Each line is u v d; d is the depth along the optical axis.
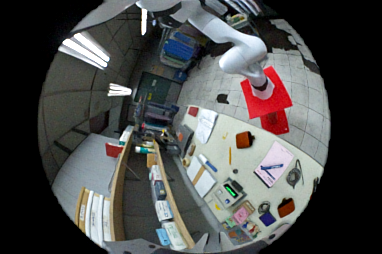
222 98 1.775
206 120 0.785
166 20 0.131
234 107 1.451
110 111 2.185
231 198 0.296
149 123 2.360
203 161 0.672
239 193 0.325
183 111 3.544
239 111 1.339
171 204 0.347
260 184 0.257
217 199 0.360
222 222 0.287
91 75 0.722
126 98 3.486
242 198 0.306
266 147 0.301
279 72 0.554
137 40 1.728
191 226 0.300
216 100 1.938
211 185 0.536
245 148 0.421
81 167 0.296
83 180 0.228
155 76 3.730
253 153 0.365
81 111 0.722
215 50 2.152
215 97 1.983
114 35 0.615
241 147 0.430
